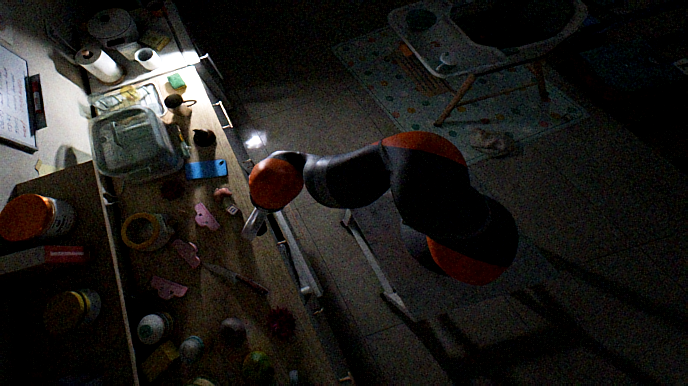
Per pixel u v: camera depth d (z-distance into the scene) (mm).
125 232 1397
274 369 1209
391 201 1445
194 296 1352
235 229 1458
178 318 1323
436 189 766
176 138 1650
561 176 2073
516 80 2421
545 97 2329
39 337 871
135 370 818
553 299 1796
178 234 1480
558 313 1768
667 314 1721
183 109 1723
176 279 1392
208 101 1807
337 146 2363
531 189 2059
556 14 1797
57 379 824
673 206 1931
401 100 2468
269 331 1263
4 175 1075
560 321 1753
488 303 1820
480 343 1749
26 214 914
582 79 2317
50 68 1693
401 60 2308
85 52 1766
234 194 1535
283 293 1315
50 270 903
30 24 1729
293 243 1548
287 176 1049
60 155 1402
